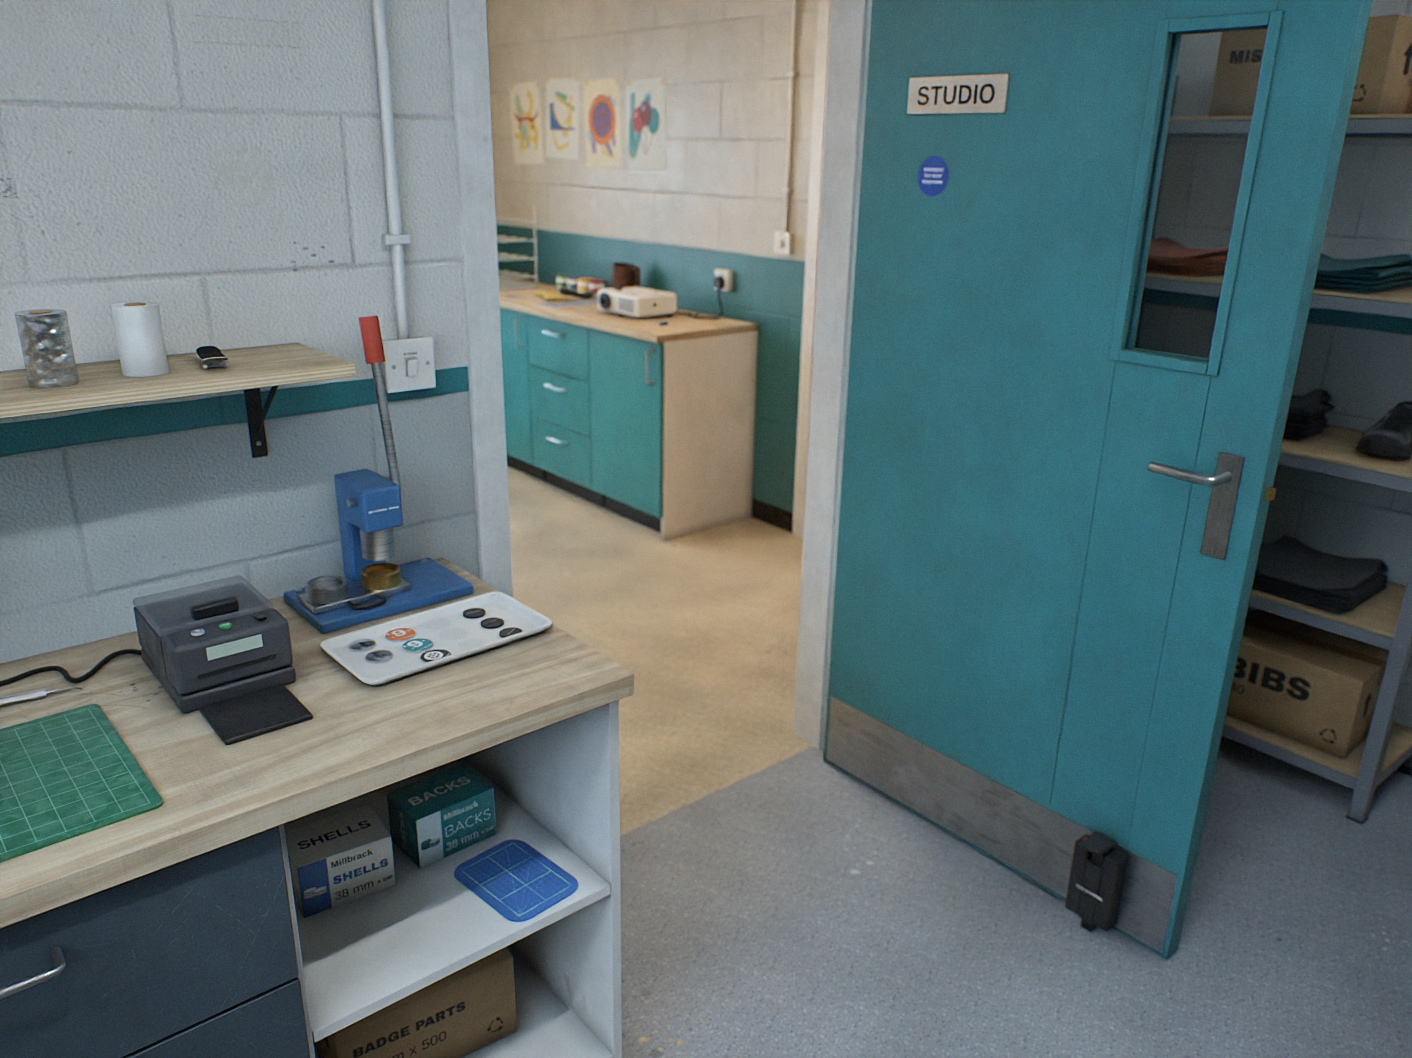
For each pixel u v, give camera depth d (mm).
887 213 2320
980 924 2270
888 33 2223
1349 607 2605
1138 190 1883
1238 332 1805
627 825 2582
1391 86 2327
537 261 5690
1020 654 2287
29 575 1513
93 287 1468
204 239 1542
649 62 4673
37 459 1480
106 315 1488
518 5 5346
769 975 2120
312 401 1708
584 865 1708
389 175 1671
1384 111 2341
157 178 1483
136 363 1398
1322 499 2912
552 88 5265
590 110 5065
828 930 2245
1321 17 1618
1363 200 2693
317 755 1301
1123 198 1910
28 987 1072
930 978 2119
